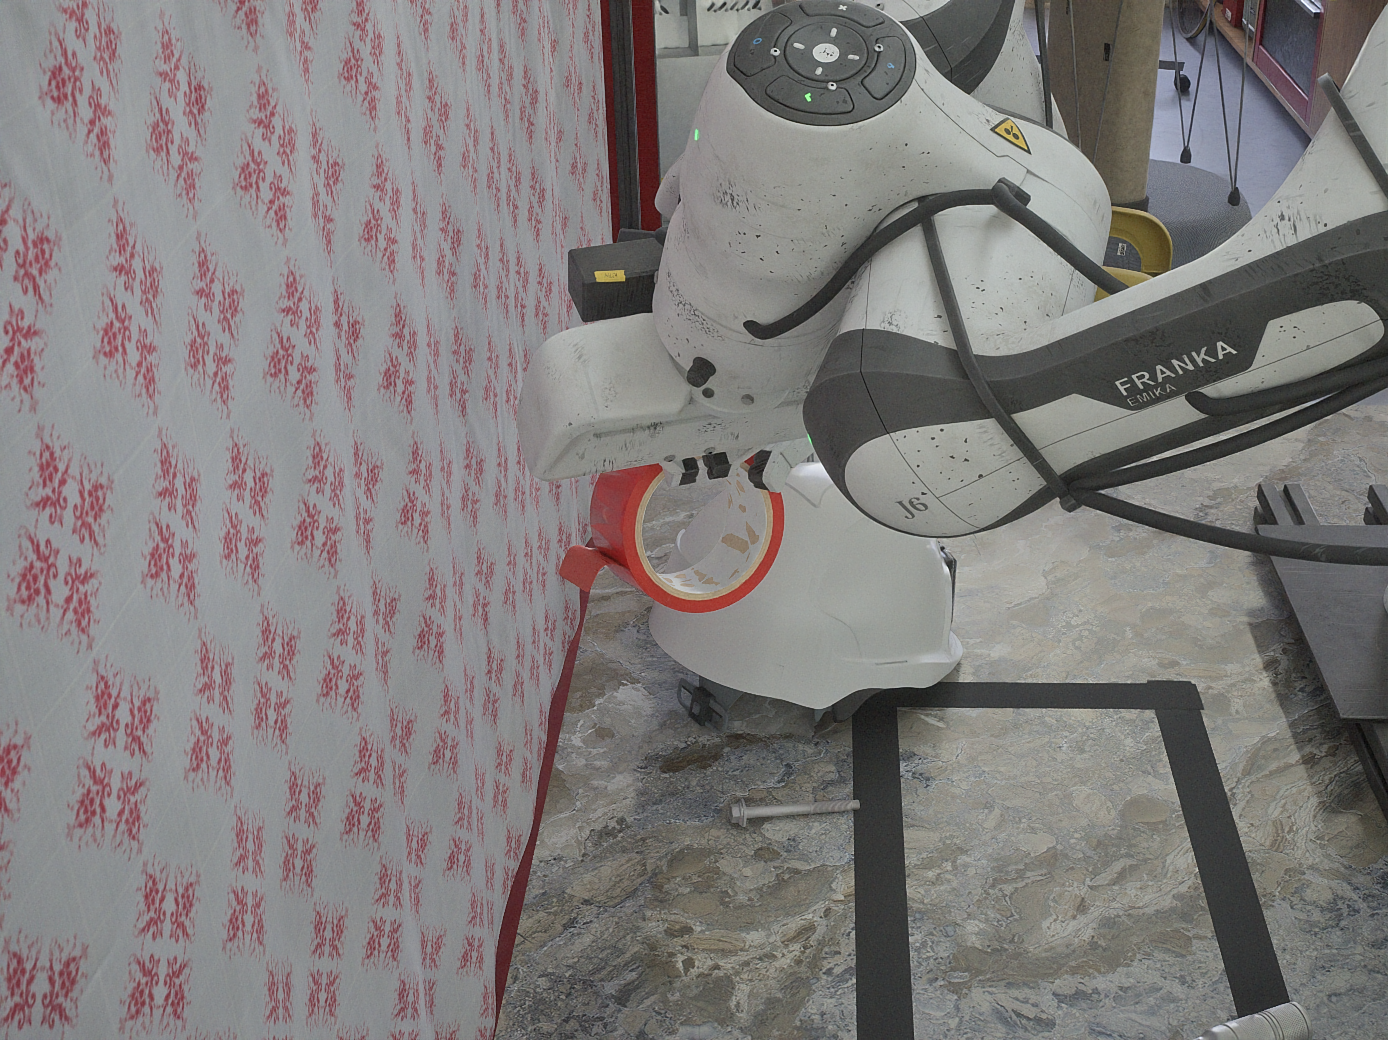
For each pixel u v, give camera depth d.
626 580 0.980
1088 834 1.250
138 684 0.530
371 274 0.811
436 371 0.960
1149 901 1.186
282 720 0.693
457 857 0.997
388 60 0.826
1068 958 1.140
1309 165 0.559
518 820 1.229
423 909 0.951
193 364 0.588
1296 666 1.428
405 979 0.870
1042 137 0.693
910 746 1.348
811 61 0.652
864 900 1.195
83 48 0.483
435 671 0.938
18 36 0.444
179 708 0.562
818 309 0.712
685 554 1.346
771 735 1.365
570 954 1.157
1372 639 1.376
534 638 1.300
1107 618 1.499
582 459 0.850
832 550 1.301
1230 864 1.216
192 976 0.576
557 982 1.134
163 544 0.547
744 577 0.982
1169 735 1.350
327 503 0.732
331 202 0.757
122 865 0.518
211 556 0.604
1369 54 0.558
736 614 1.298
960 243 0.662
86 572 0.491
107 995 0.512
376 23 0.800
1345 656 1.357
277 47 0.657
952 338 0.635
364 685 0.789
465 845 1.011
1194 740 1.343
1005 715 1.380
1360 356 0.569
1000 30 0.910
